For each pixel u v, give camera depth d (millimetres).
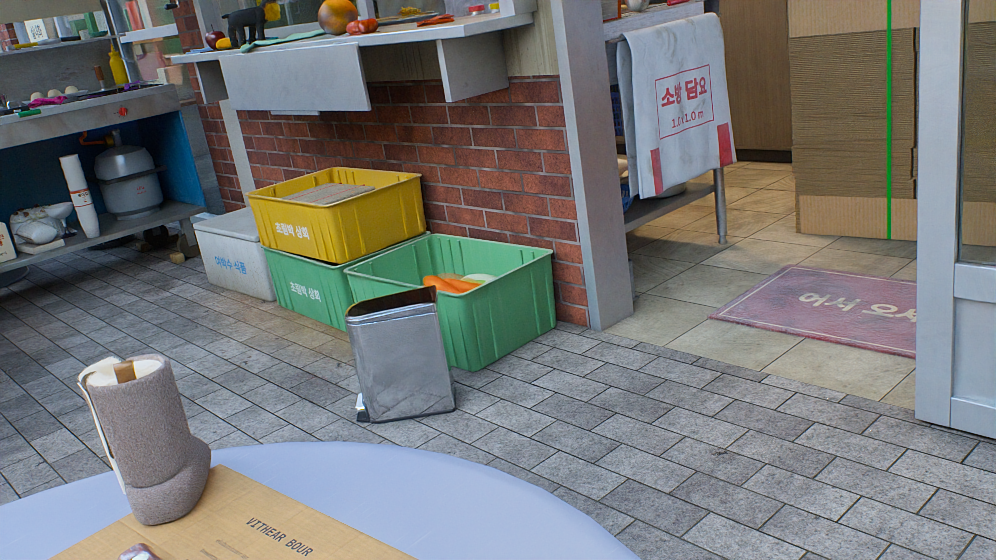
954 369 1726
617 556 505
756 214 3359
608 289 2503
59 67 4004
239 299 3326
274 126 3573
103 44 4118
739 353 2243
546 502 568
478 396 2235
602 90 2359
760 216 3327
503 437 2015
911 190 2777
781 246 2969
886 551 1457
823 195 2969
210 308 3274
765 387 2052
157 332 3102
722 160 2817
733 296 2612
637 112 2513
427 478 616
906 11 2602
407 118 2866
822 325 2310
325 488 624
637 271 2949
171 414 595
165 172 4217
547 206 2503
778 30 3814
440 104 2712
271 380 2536
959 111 1549
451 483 605
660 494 1708
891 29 2650
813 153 2941
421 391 2147
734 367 2173
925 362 1750
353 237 2724
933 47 1540
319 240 2753
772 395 2011
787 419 1902
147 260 4125
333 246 2700
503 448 1967
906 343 2141
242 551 559
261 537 571
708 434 1892
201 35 3792
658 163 2593
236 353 2787
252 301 3277
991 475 1608
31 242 3608
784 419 1904
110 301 3564
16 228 3794
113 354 2953
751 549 1513
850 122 2823
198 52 3388
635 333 2462
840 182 2916
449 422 2125
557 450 1924
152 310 3360
